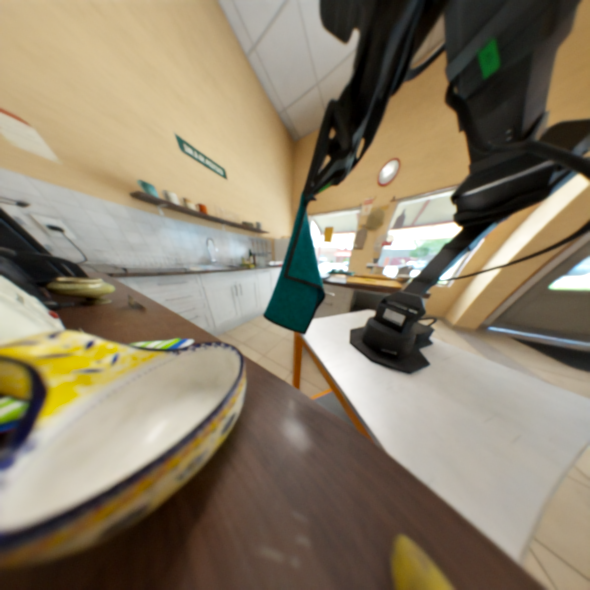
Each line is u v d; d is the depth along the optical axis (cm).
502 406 27.9
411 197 220.4
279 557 10.3
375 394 26.9
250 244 239.2
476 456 21.0
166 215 146.8
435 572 9.2
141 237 136.3
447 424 23.7
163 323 36.3
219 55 168.2
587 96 163.1
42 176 106.9
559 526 72.7
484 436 23.2
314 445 14.5
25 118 103.8
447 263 32.7
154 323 36.2
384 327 37.2
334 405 70.5
